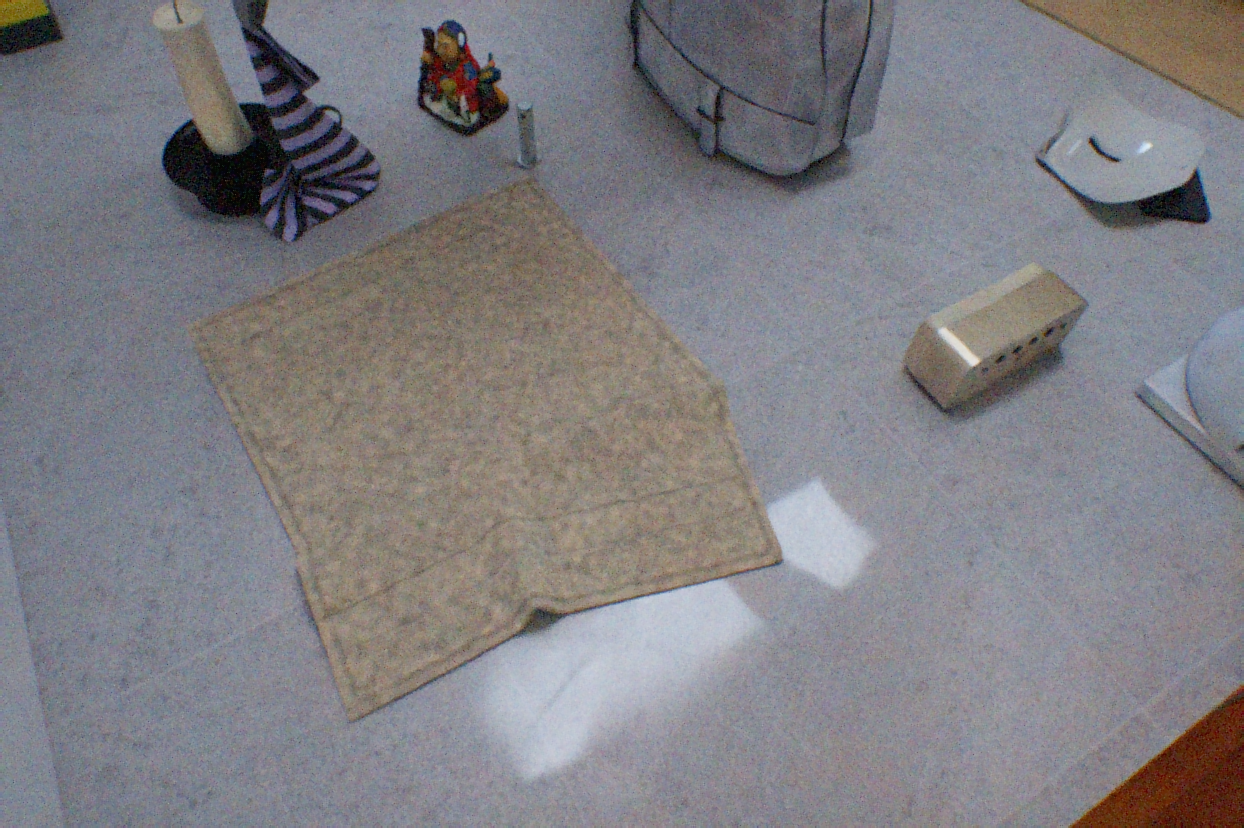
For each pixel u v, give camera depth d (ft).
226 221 2.765
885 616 2.011
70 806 1.773
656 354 2.439
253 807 1.772
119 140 2.995
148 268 2.645
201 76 2.488
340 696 1.902
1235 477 2.213
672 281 2.619
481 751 1.837
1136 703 1.898
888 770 1.817
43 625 1.994
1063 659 1.954
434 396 2.354
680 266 2.656
